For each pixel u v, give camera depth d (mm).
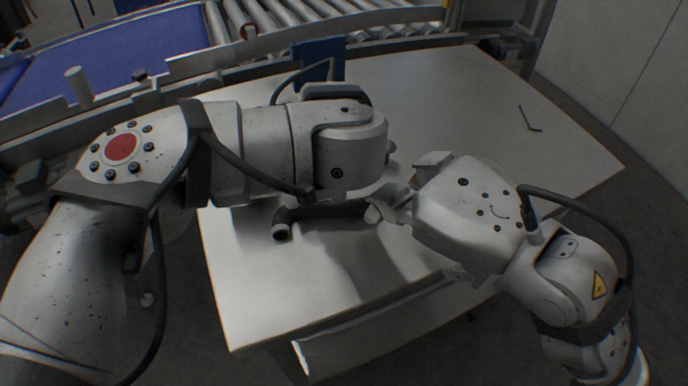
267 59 784
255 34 672
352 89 232
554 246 195
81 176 153
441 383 1067
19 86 751
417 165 300
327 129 197
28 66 901
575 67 2284
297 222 458
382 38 892
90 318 122
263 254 423
